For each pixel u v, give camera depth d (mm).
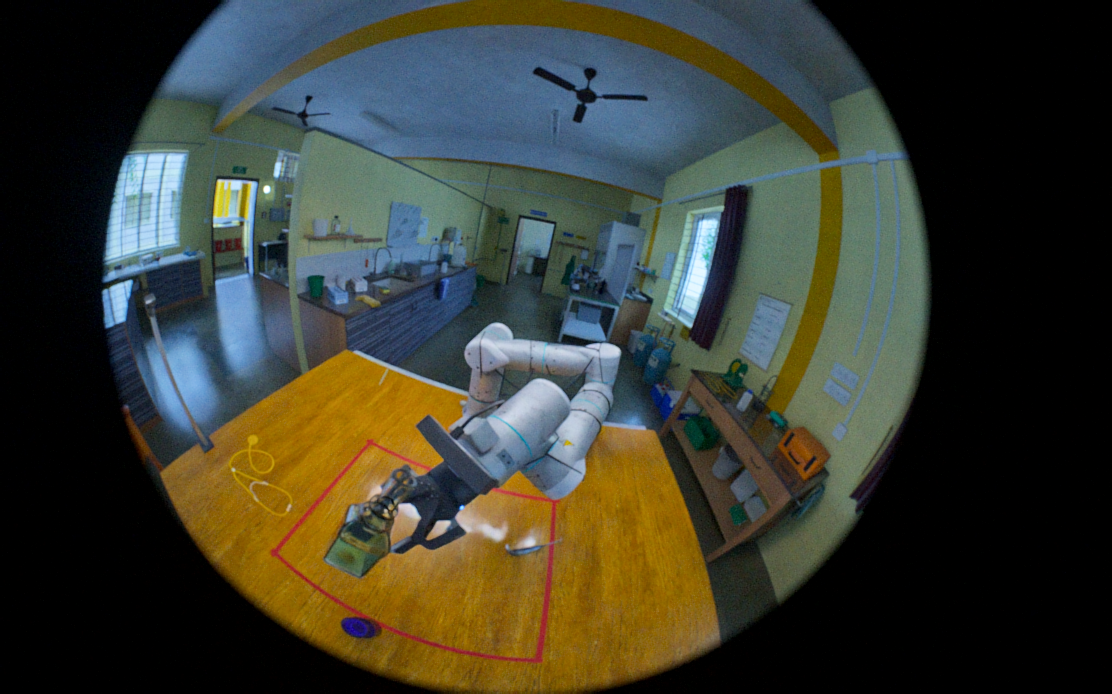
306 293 1503
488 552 383
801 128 634
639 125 2537
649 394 2645
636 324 4120
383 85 2277
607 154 3917
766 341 1348
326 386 820
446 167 6725
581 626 149
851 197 444
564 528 482
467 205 4893
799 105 489
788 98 513
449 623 146
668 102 1801
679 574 244
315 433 575
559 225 6671
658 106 1953
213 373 972
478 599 234
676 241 3463
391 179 2320
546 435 335
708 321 2150
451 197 4021
